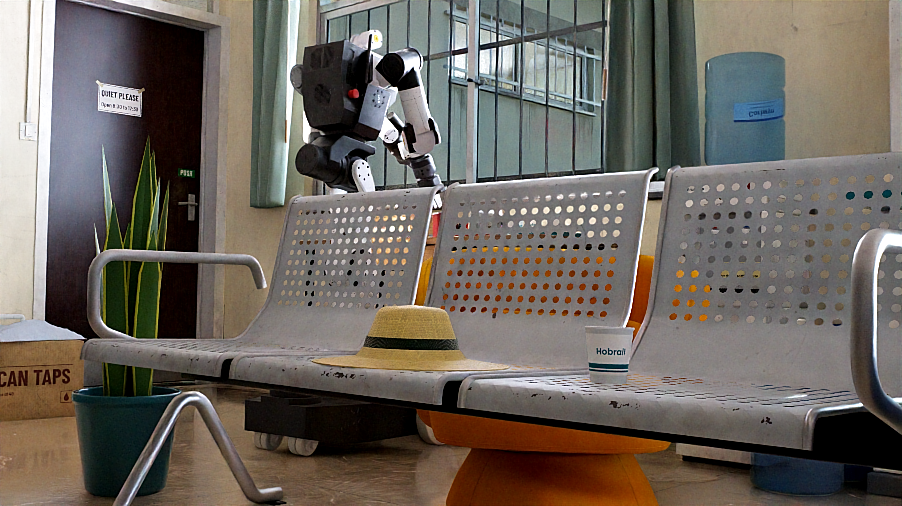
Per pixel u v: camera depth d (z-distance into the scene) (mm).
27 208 4965
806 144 3496
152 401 2658
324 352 1999
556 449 2352
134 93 5575
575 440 2345
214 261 2515
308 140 3893
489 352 1988
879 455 1313
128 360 2092
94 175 5397
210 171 5830
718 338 1707
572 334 1905
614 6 3923
